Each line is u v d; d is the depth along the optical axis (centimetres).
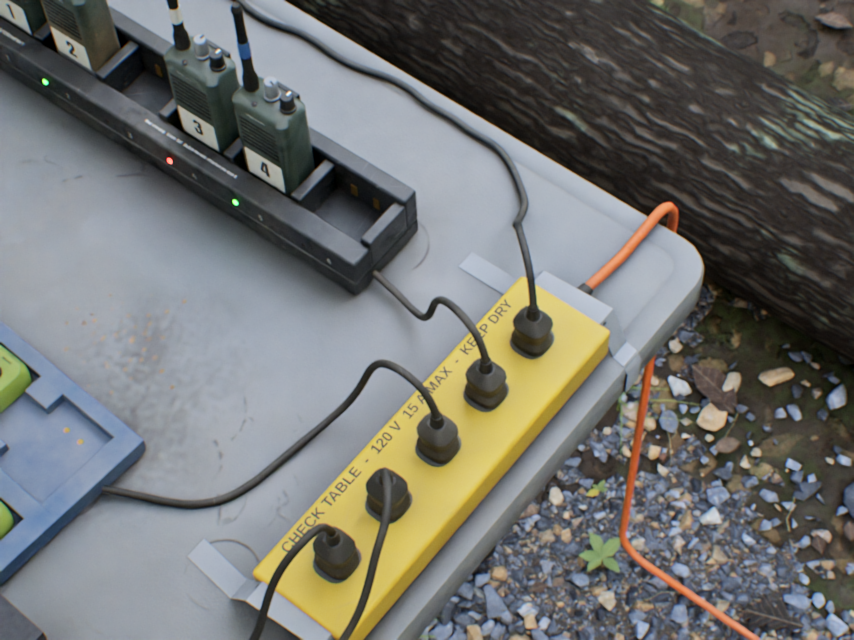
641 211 212.6
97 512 129.1
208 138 141.5
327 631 119.9
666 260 139.9
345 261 135.0
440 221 142.7
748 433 215.1
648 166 208.9
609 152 211.2
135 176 146.2
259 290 139.5
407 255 141.0
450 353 131.8
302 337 137.0
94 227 143.4
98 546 127.6
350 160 138.7
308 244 137.0
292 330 137.3
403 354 135.8
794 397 218.1
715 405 216.7
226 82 135.5
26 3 145.9
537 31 214.5
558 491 211.4
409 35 222.7
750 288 209.0
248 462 131.0
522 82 215.2
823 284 201.1
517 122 217.7
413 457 126.8
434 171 145.5
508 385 129.9
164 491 129.9
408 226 139.4
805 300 203.7
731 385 217.7
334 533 118.0
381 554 122.7
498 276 139.5
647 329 136.4
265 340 136.9
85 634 123.9
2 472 128.7
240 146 140.5
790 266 202.7
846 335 203.1
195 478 130.4
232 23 155.2
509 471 130.0
